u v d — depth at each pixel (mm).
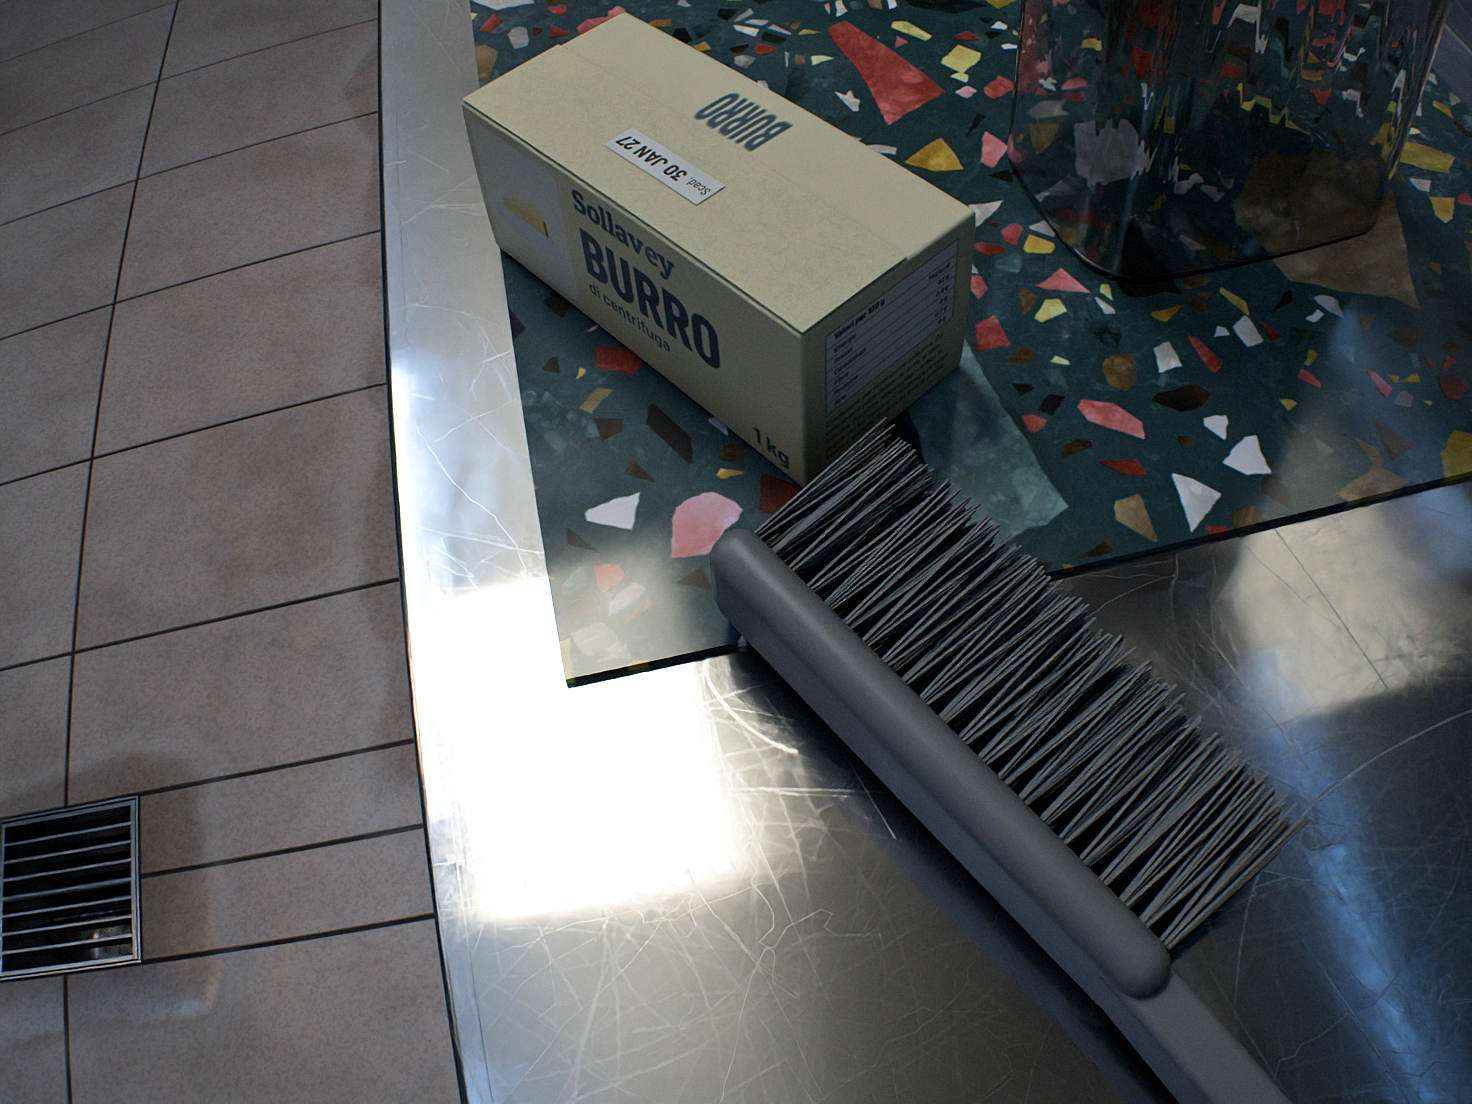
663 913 332
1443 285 436
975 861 313
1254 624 367
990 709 319
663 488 404
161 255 1825
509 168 416
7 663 1434
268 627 1439
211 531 1521
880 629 332
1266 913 318
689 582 384
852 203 370
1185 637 366
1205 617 369
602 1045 313
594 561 391
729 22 545
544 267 447
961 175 478
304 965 1214
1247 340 424
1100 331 429
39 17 2346
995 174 477
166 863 1281
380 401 1616
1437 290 435
